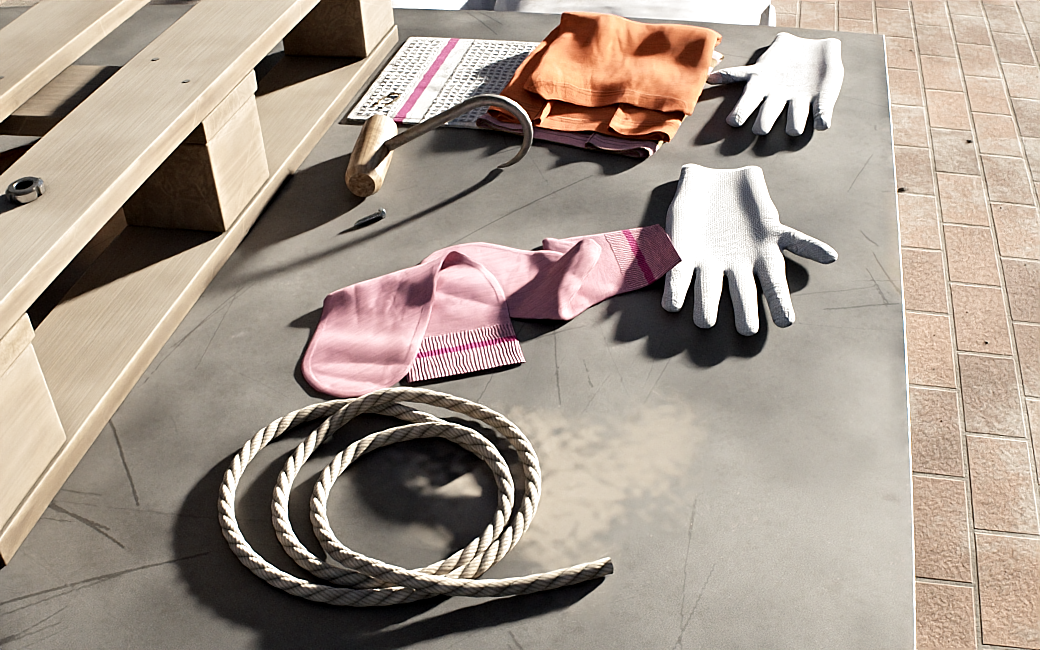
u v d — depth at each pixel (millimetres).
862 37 1267
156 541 701
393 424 780
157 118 845
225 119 917
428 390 784
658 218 974
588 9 1901
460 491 727
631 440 758
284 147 1064
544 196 1010
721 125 1104
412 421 775
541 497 719
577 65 1170
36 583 675
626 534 693
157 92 883
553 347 840
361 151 1020
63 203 751
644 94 1118
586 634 634
